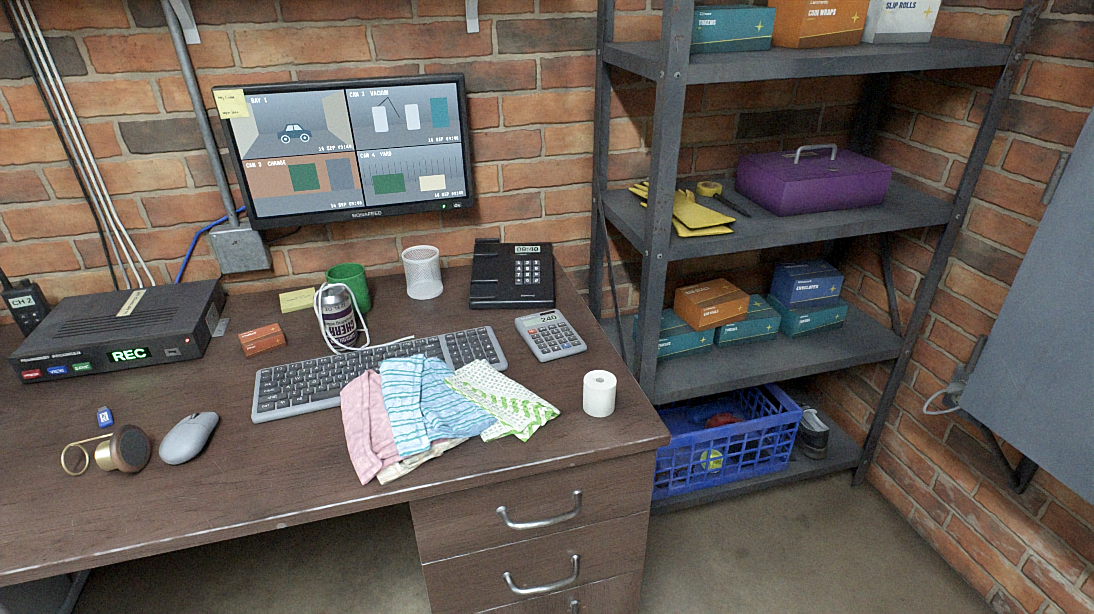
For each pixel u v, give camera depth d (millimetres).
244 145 1110
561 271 1410
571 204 1449
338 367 1046
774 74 1024
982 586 1439
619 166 1433
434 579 969
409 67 1197
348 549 1591
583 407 971
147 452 877
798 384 1992
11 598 1255
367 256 1376
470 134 1298
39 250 1183
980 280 1331
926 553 1558
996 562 1393
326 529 1648
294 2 1090
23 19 998
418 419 864
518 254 1352
